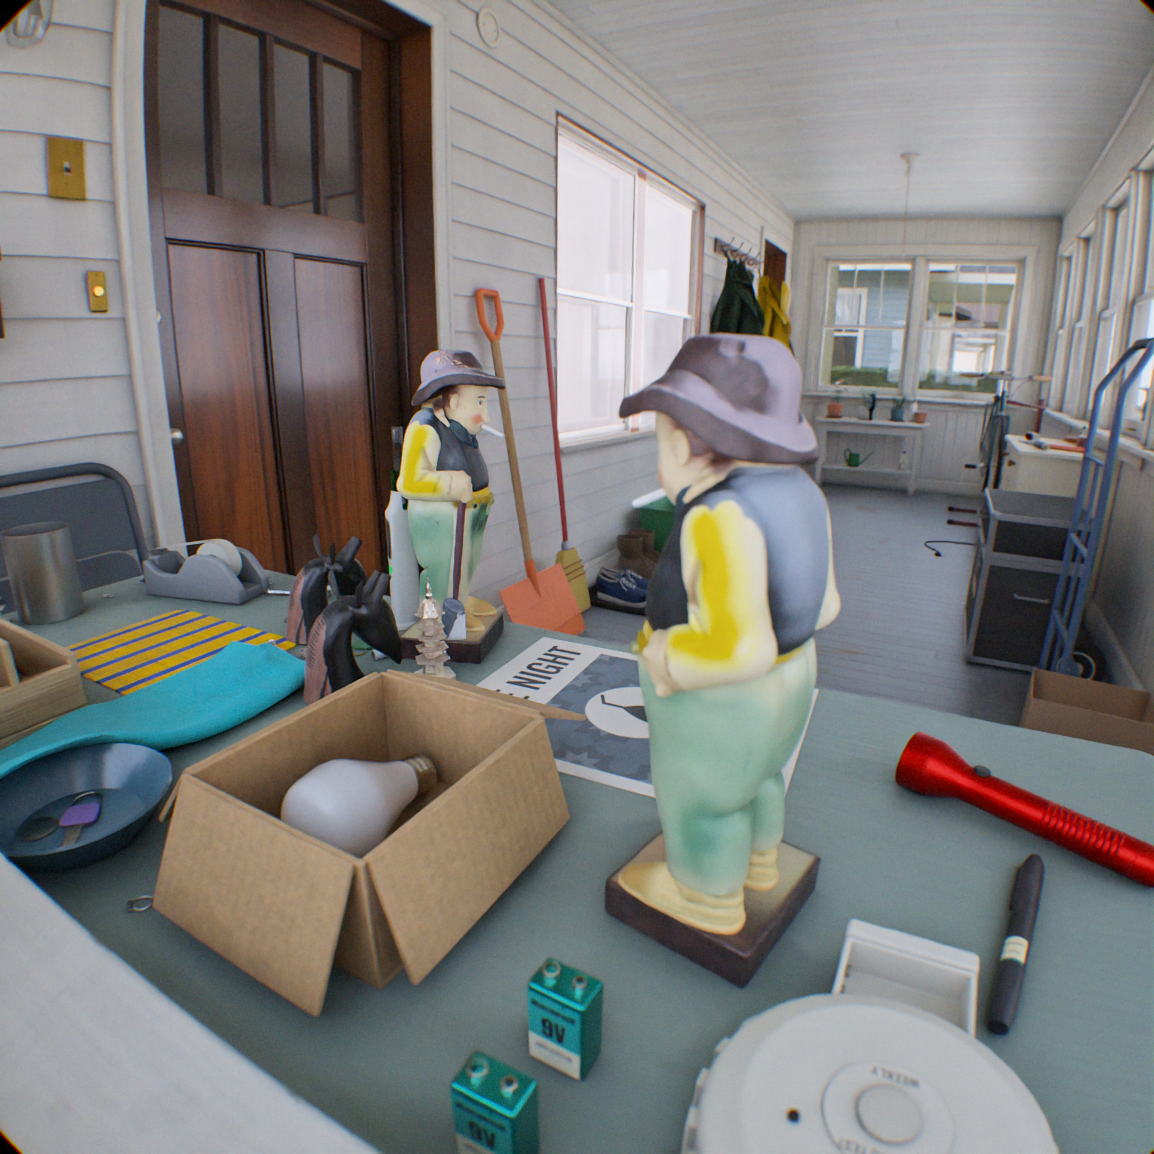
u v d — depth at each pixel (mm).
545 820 392
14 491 1165
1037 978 305
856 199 5079
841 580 3473
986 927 339
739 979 308
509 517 2653
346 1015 291
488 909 358
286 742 395
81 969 218
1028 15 2060
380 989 304
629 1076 267
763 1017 259
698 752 294
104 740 444
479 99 2112
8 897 246
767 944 320
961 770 433
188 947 321
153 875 368
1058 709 1626
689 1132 226
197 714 545
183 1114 173
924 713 568
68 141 1111
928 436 5965
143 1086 179
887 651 2600
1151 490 2221
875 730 542
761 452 257
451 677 608
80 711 525
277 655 650
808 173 4454
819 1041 241
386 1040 280
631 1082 264
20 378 1140
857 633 2776
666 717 302
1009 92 2792
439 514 630
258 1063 264
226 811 317
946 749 445
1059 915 343
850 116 3333
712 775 292
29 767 417
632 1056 276
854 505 5403
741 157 4174
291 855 295
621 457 3478
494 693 473
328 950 277
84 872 365
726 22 2409
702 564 262
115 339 1288
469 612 714
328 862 286
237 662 636
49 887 350
